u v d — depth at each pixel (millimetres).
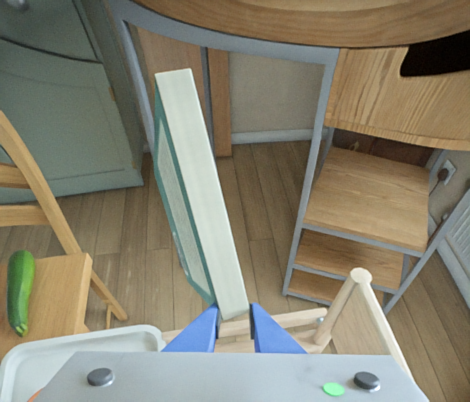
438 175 1526
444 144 740
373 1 635
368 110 731
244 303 171
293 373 80
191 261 233
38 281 614
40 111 1445
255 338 147
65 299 591
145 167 2015
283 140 2146
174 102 134
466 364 1323
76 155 1629
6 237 1732
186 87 134
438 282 1539
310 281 1466
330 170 1216
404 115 716
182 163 143
